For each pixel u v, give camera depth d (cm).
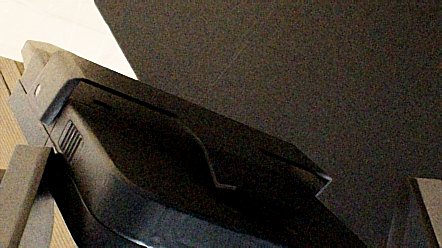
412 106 26.4
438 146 25.7
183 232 15.2
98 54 40.0
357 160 27.3
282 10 30.3
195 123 18.9
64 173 16.9
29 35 37.3
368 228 26.6
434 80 26.2
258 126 30.0
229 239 15.6
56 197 16.8
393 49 27.2
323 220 19.1
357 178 27.2
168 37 33.5
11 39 37.0
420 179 17.4
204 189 16.7
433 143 25.8
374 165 26.9
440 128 25.7
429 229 15.9
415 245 16.4
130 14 35.1
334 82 28.4
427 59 26.4
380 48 27.5
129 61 34.6
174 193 15.5
